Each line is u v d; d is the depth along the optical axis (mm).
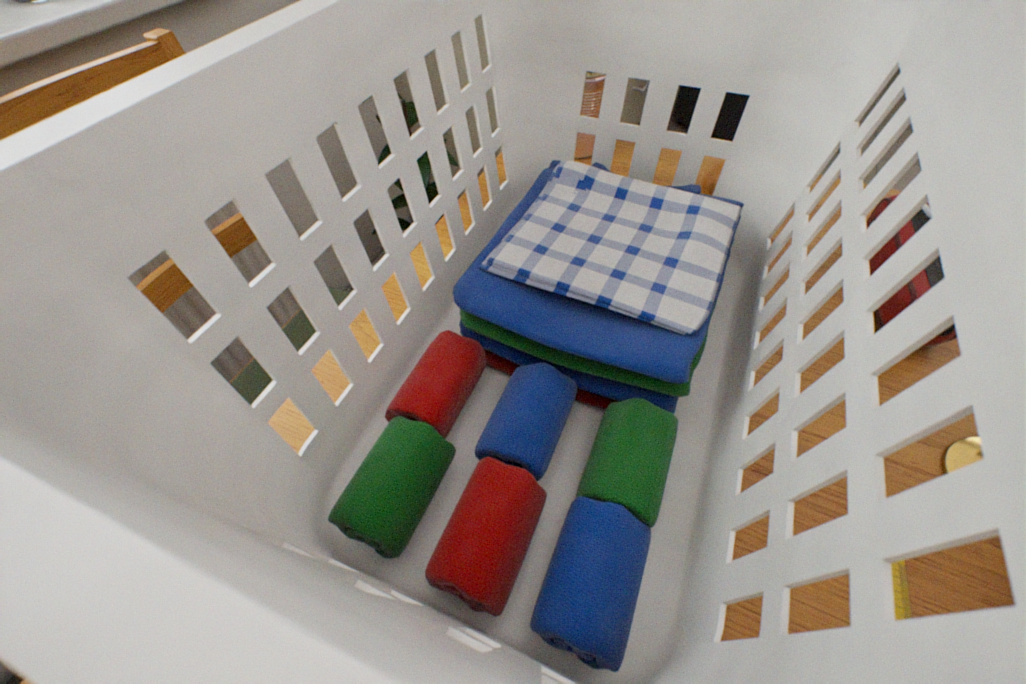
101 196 192
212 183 232
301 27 258
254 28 250
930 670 134
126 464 186
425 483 325
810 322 468
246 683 70
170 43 604
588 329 367
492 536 289
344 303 340
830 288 293
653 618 306
